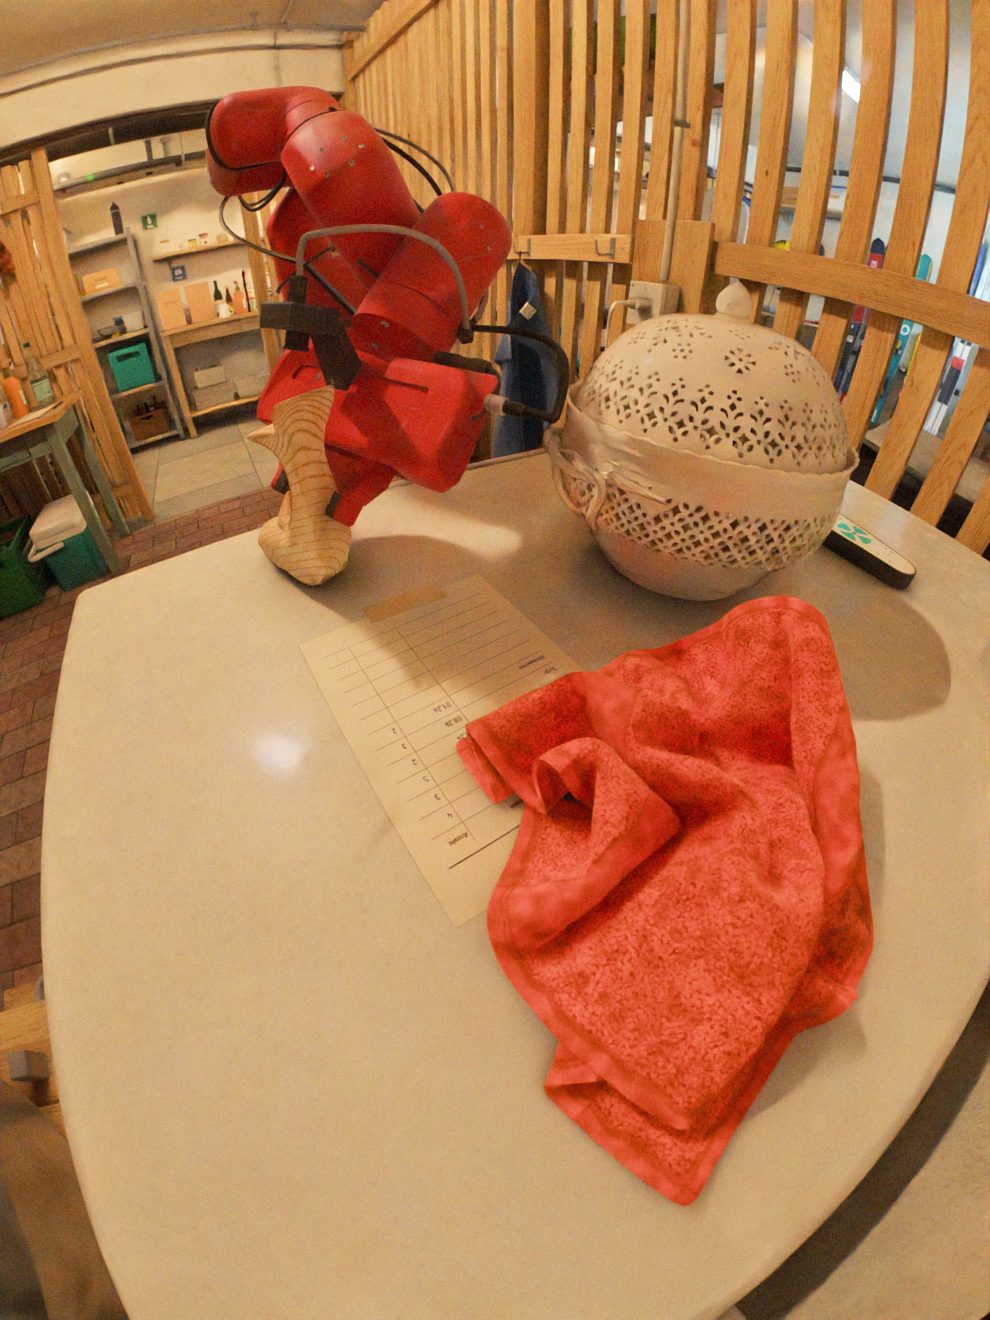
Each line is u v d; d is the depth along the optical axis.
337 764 0.245
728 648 0.253
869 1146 0.094
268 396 0.340
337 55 1.227
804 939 0.129
